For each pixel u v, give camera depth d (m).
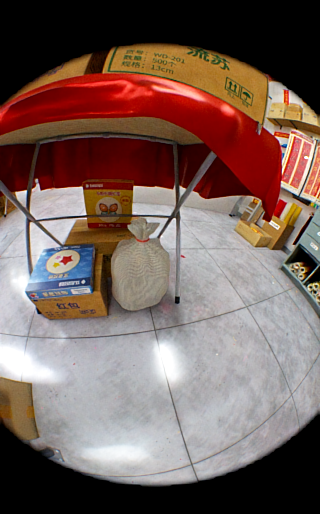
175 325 0.586
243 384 0.385
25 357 0.342
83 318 0.541
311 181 0.822
